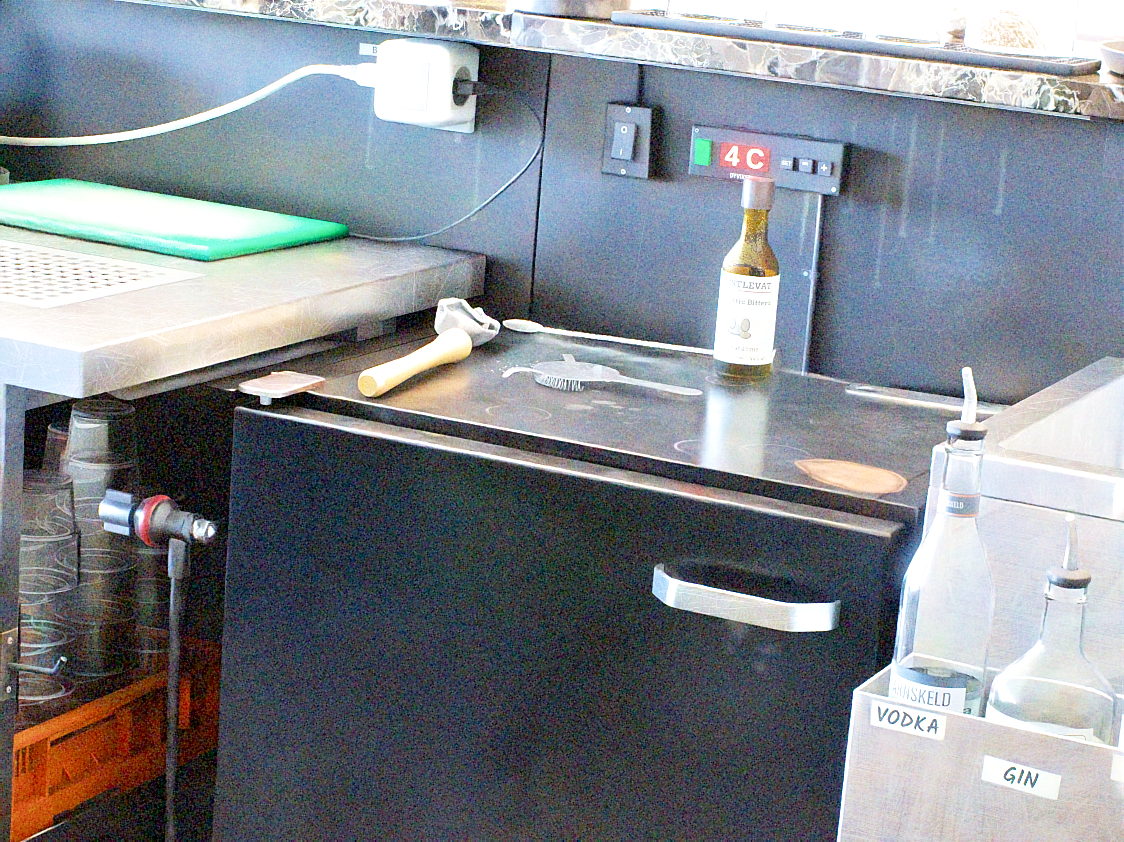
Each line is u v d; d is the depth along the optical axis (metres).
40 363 2.164
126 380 2.205
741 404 2.422
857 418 2.402
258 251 2.639
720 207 2.625
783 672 2.122
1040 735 1.907
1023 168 2.484
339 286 2.501
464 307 2.570
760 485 2.159
